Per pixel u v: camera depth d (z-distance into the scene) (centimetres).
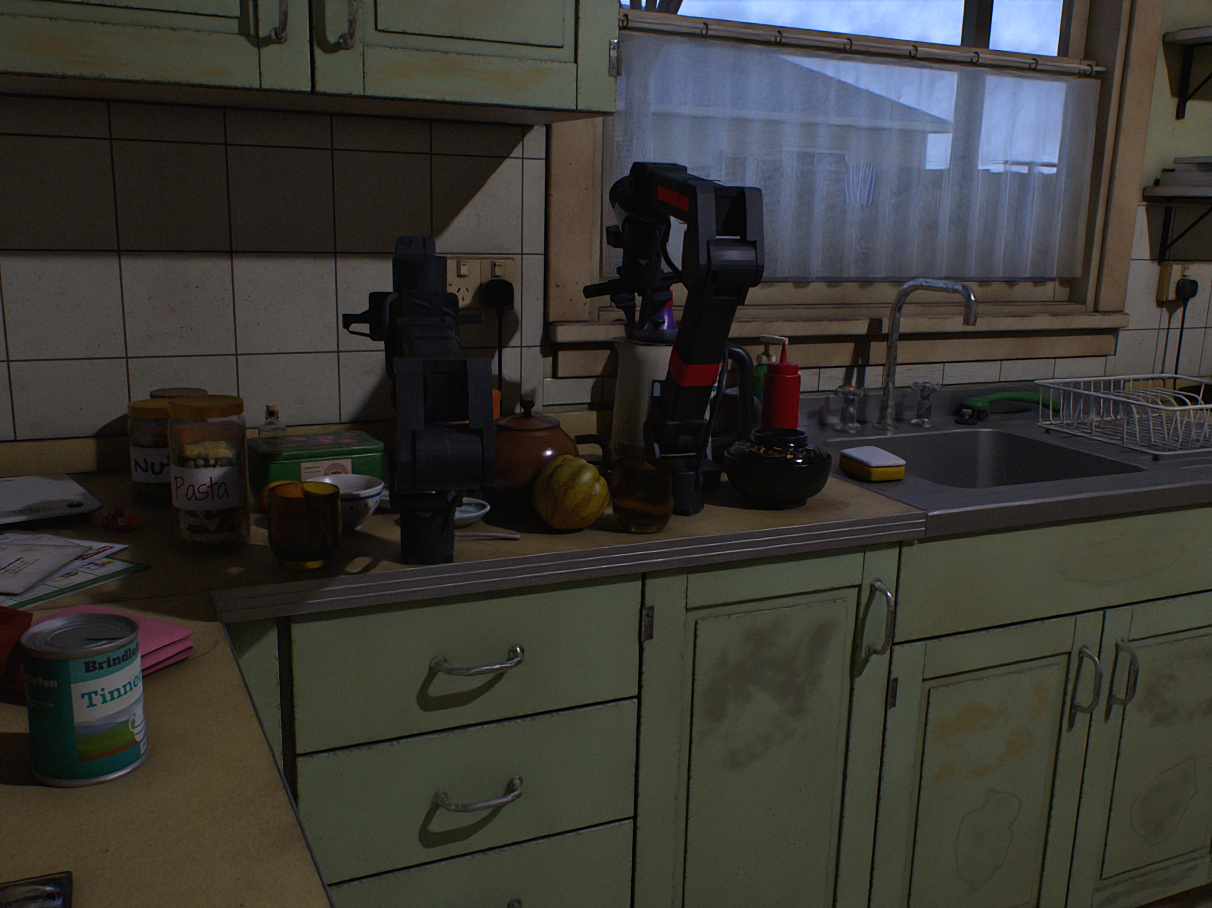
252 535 138.9
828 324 214.8
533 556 134.4
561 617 139.3
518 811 142.8
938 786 174.5
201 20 133.6
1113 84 237.0
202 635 107.2
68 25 127.5
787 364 171.2
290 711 129.0
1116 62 236.0
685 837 156.0
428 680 133.5
